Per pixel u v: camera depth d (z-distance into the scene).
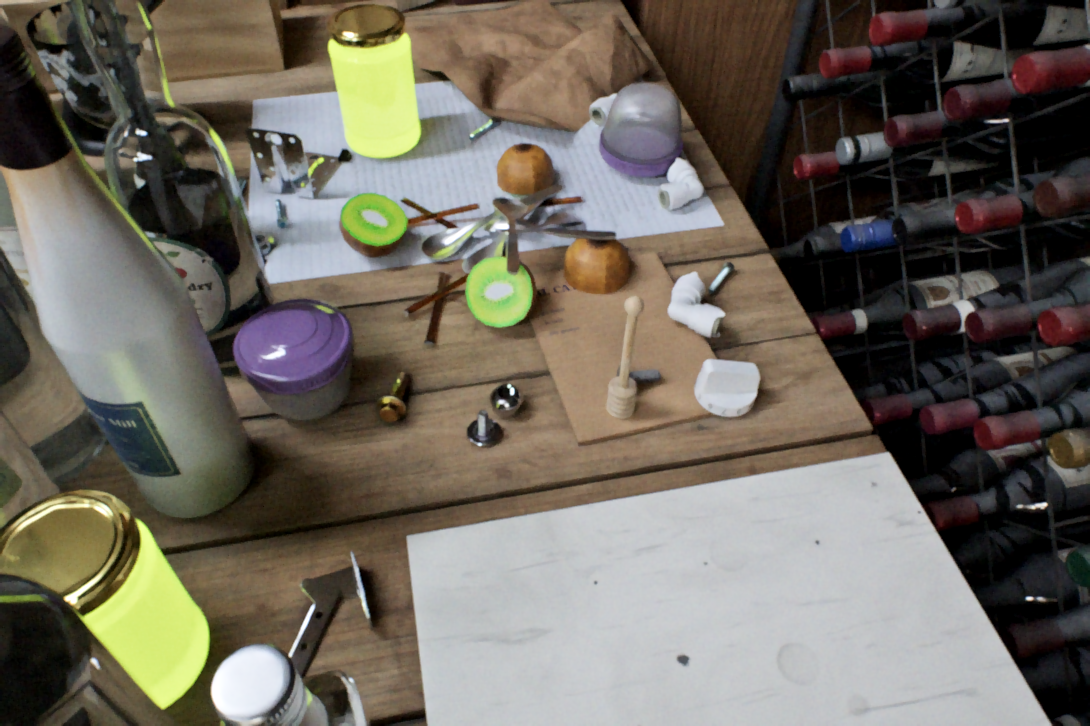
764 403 0.622
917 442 1.166
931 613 0.506
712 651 0.489
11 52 0.346
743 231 0.756
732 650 0.490
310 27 1.007
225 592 0.518
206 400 0.498
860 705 0.469
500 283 0.652
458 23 1.005
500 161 0.781
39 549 0.394
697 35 1.143
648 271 0.713
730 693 0.473
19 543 0.396
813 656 0.488
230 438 0.533
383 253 0.709
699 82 1.198
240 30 0.895
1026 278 0.796
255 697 0.287
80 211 0.396
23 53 0.353
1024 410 0.786
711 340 0.665
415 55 0.956
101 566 0.389
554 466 0.583
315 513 0.556
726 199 0.788
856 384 1.166
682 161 0.786
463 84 0.868
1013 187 0.852
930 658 0.488
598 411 0.611
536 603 0.508
